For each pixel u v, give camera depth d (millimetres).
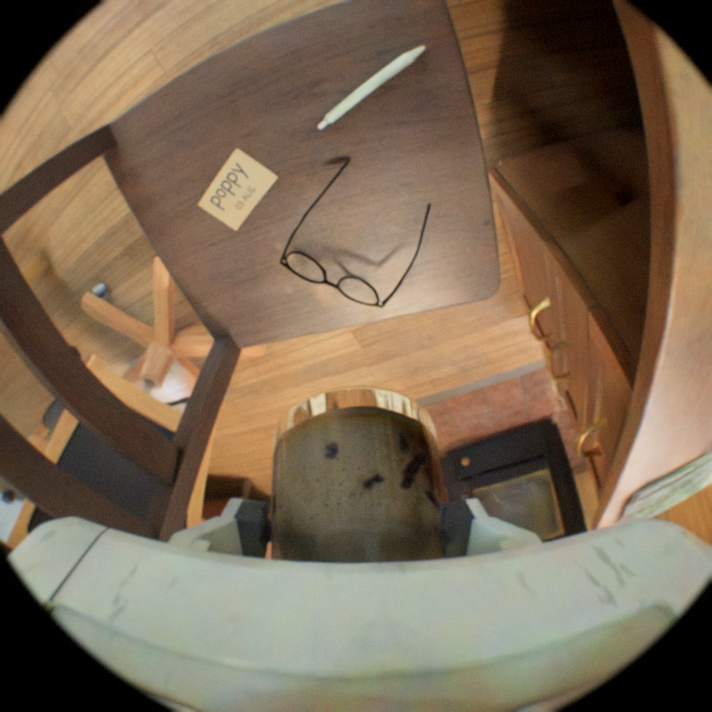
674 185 119
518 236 753
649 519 82
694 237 133
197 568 74
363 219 441
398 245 466
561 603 60
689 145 101
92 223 874
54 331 279
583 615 54
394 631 59
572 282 451
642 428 256
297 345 1224
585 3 485
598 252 460
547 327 772
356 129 365
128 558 71
